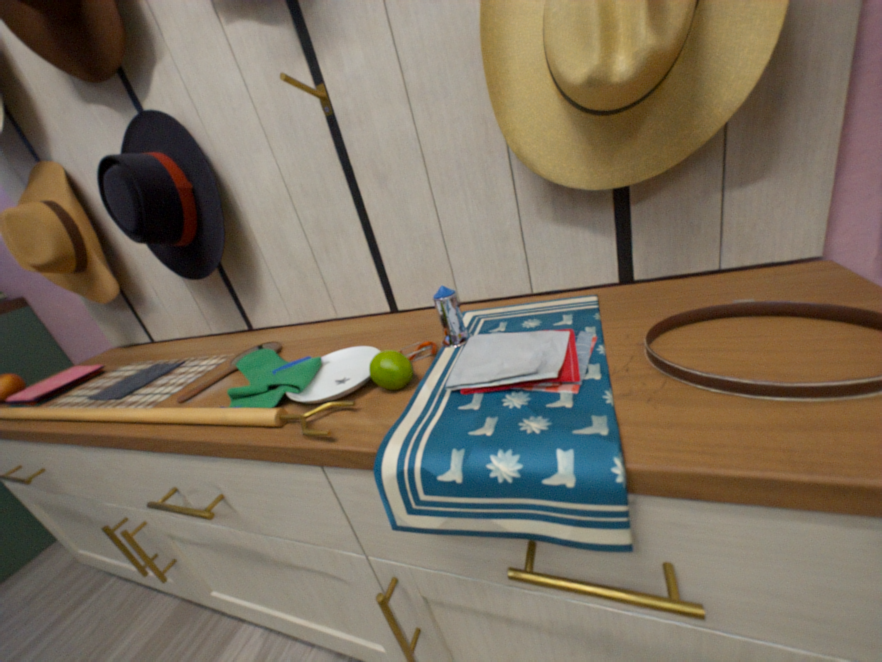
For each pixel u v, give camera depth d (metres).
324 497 0.524
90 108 0.901
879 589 0.295
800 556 0.306
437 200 0.709
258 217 0.875
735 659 0.386
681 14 0.408
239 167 0.830
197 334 1.167
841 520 0.280
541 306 0.667
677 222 0.592
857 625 0.317
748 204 0.552
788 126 0.501
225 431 0.566
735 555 0.328
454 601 0.530
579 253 0.664
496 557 0.449
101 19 0.739
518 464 0.348
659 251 0.619
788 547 0.306
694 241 0.596
